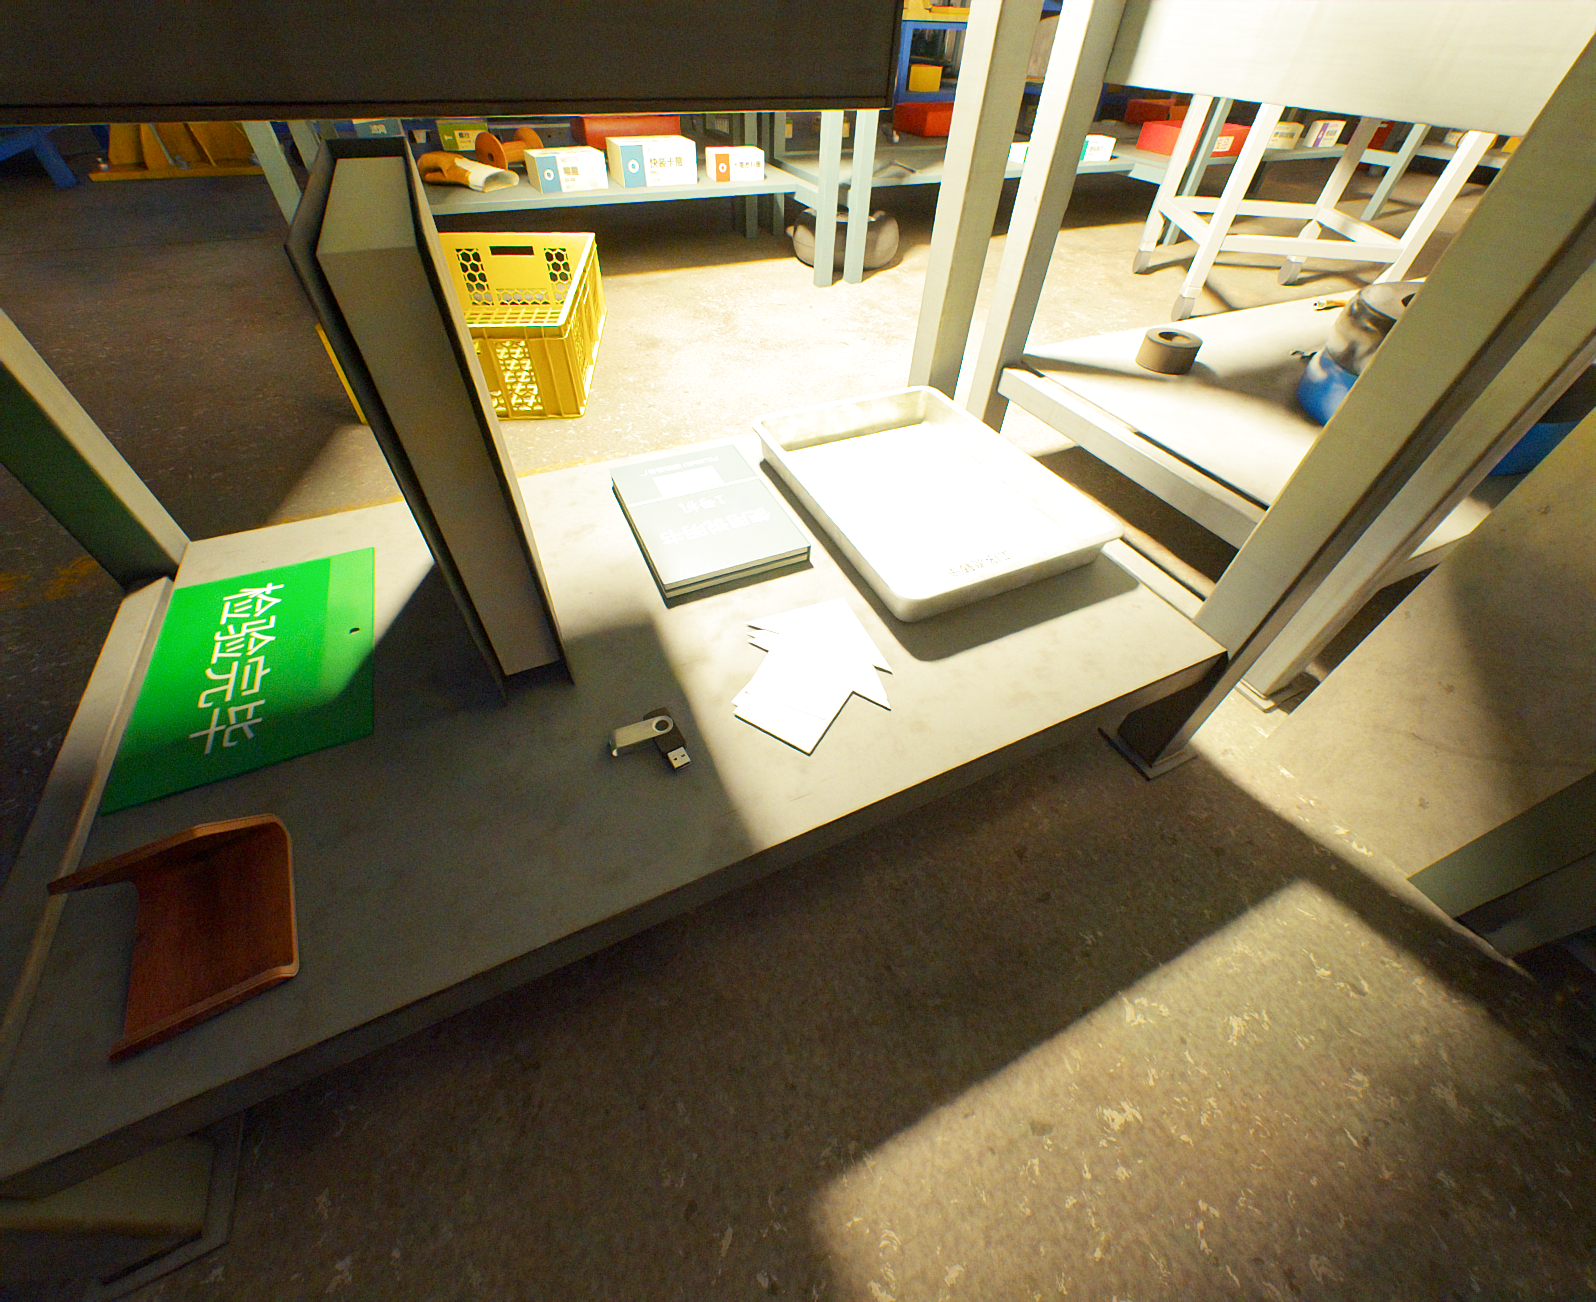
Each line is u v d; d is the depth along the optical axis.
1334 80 0.566
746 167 1.706
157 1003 0.329
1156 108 2.823
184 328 1.433
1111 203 2.700
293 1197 0.413
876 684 0.504
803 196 1.713
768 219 2.206
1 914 0.367
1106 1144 0.445
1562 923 0.501
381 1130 0.438
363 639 0.522
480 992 0.365
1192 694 0.592
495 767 0.443
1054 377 0.948
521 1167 0.427
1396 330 0.387
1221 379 0.962
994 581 0.563
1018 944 0.538
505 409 1.187
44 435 0.484
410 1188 0.417
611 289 1.712
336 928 0.364
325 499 0.973
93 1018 0.329
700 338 1.483
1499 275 0.342
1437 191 1.399
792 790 0.437
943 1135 0.445
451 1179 0.421
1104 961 0.531
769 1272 0.395
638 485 0.668
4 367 0.451
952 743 0.469
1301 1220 0.419
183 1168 0.394
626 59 0.163
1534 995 0.522
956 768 0.456
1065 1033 0.492
